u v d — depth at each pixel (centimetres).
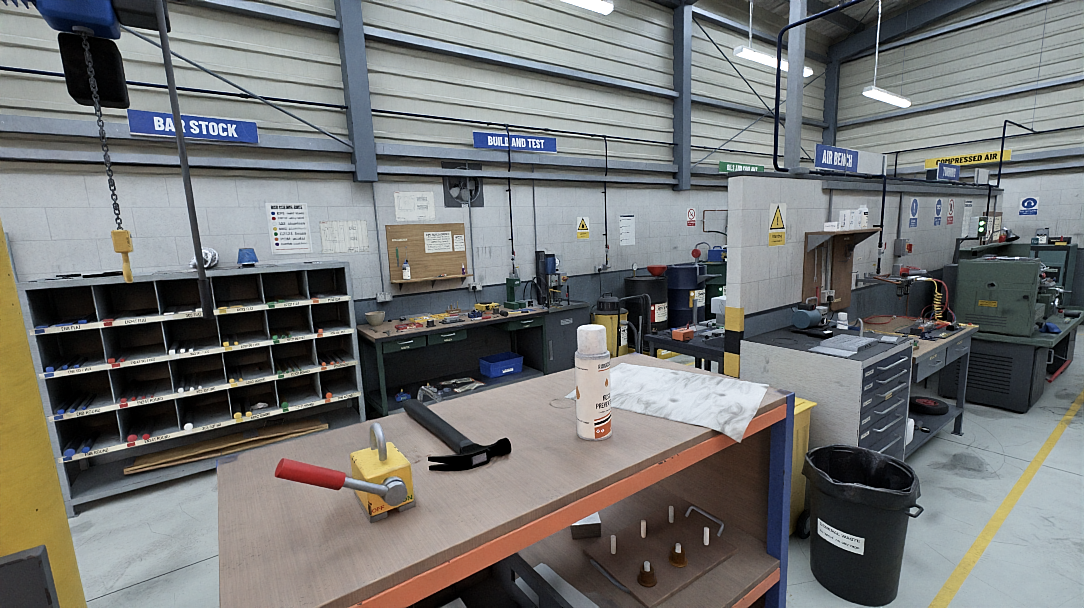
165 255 362.0
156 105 352.1
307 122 397.1
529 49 531.3
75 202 330.5
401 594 53.6
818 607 209.2
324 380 437.5
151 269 358.1
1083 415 393.4
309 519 63.8
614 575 103.9
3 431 41.9
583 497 69.3
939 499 285.1
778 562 107.8
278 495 70.2
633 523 121.9
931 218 469.8
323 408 439.6
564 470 73.9
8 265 44.5
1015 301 391.7
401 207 462.9
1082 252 693.0
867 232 358.5
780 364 272.2
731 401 99.4
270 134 395.8
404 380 483.7
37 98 316.9
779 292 314.2
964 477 307.8
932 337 316.3
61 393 320.6
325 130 417.8
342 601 49.9
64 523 48.1
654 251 683.4
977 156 765.5
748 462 115.6
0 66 299.7
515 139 518.6
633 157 640.9
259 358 405.0
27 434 44.1
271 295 405.2
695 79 697.6
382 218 453.8
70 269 332.6
